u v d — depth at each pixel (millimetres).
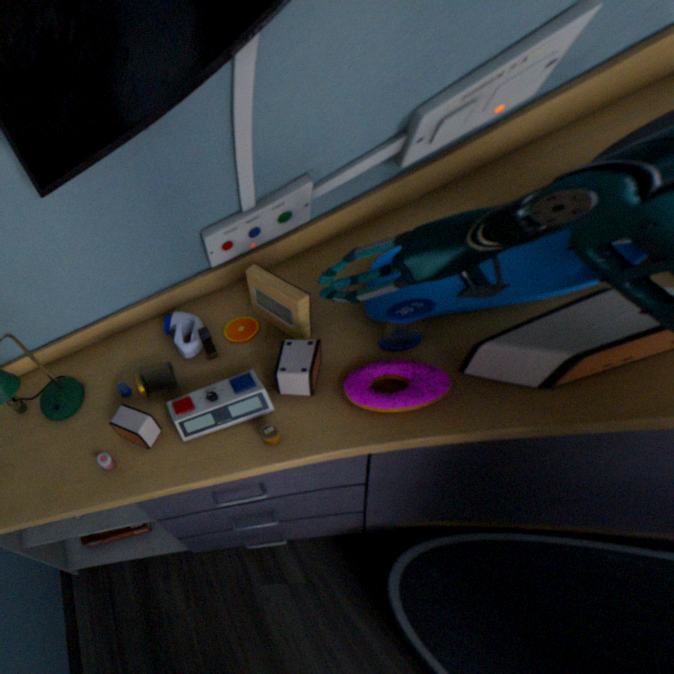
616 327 727
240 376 946
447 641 1176
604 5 881
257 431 931
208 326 1118
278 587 1527
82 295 1173
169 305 1192
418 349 865
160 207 970
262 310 1022
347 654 1402
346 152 928
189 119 833
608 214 624
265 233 1003
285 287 890
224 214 996
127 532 1702
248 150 870
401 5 799
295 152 908
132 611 1738
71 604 1861
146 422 986
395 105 889
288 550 1558
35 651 1520
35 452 1237
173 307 1199
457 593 1196
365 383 844
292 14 767
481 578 1195
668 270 625
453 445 875
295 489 1073
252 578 1574
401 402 806
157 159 884
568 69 928
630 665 1125
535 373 764
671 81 947
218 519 1261
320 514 1242
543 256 872
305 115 863
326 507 1191
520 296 853
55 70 701
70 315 1235
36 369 1399
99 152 798
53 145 783
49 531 1544
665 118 813
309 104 852
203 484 955
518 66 868
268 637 1487
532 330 748
